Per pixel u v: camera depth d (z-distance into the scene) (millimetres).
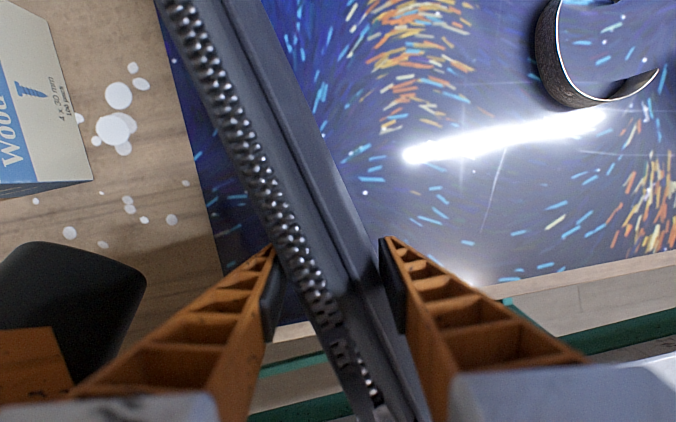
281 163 76
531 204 196
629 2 183
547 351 51
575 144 192
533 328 54
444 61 188
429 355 55
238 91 73
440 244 200
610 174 194
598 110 190
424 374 60
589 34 186
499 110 191
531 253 199
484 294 65
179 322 63
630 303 1077
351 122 193
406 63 189
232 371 52
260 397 1130
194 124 194
